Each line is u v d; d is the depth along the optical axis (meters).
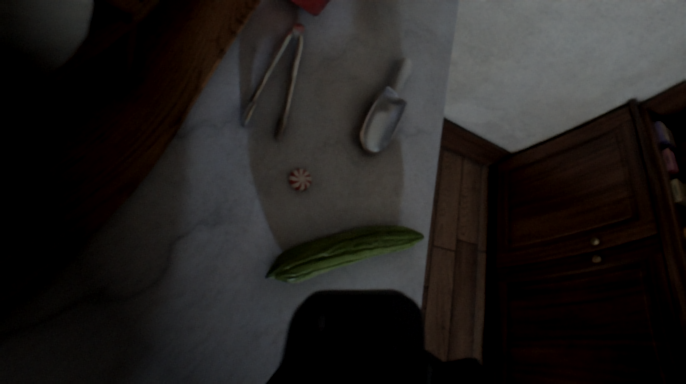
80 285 0.200
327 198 0.356
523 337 1.079
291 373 0.083
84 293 0.200
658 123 1.366
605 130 1.440
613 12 1.113
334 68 0.462
